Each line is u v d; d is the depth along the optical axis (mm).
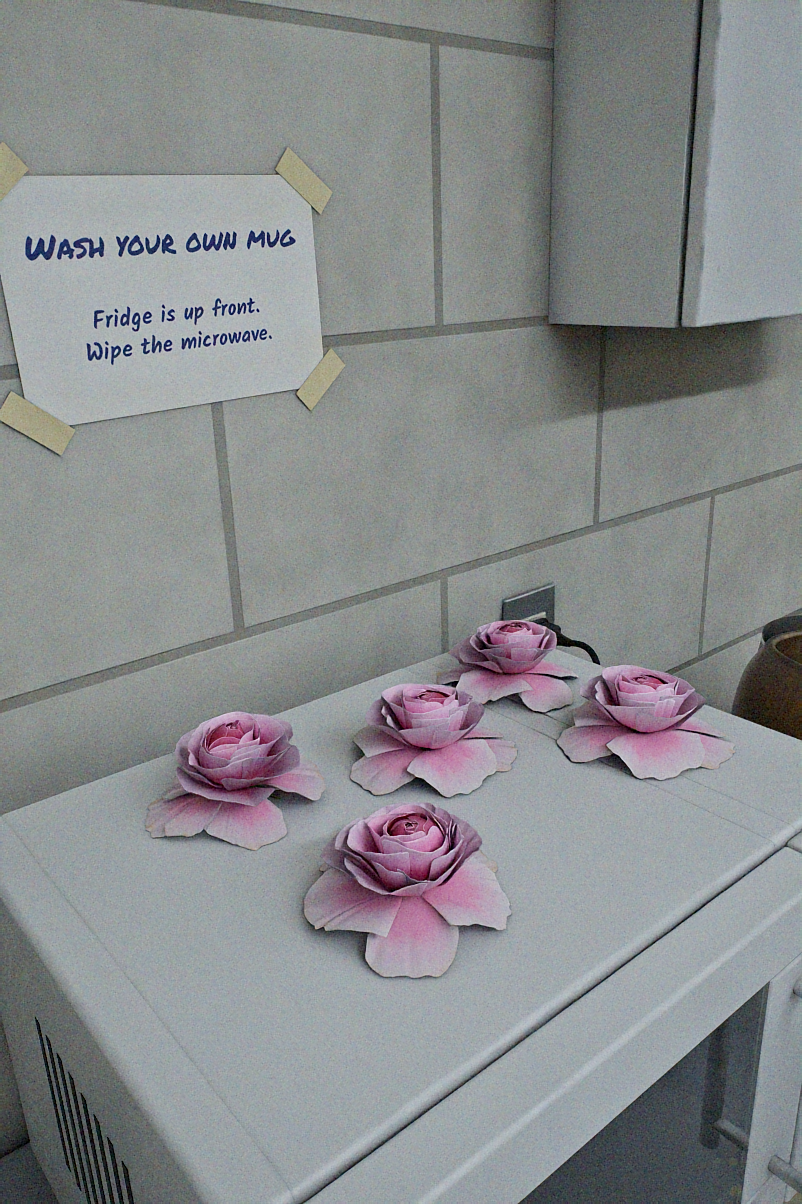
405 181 685
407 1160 340
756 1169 528
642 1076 407
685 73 663
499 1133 349
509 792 567
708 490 1040
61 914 473
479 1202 347
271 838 528
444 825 462
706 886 477
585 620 956
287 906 473
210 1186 331
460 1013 402
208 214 595
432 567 800
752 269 732
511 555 860
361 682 781
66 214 541
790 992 494
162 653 654
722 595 1115
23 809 568
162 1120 357
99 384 578
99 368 576
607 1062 383
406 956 429
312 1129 351
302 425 681
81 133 537
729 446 1045
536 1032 394
